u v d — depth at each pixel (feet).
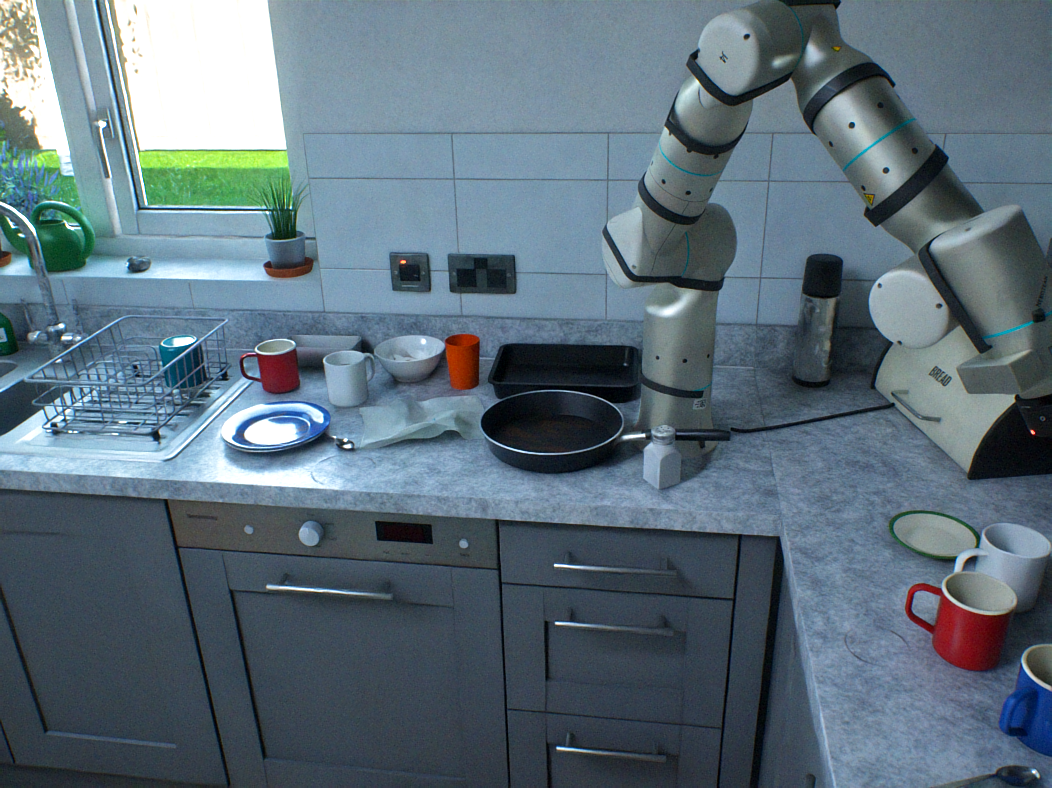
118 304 6.976
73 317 7.037
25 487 5.311
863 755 3.208
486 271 6.394
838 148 3.742
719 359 6.400
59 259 7.000
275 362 6.060
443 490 4.953
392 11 5.809
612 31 5.666
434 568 5.203
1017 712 3.220
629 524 4.805
